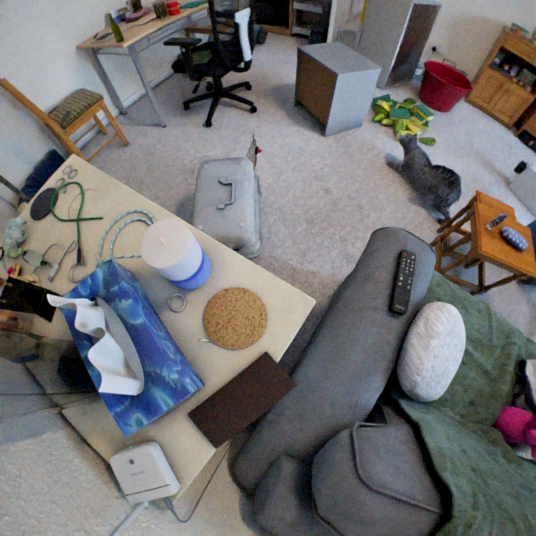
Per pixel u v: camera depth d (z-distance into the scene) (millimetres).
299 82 1501
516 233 745
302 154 1525
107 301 321
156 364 288
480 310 671
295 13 2012
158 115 1590
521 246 732
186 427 321
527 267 729
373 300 586
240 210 1039
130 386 250
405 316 566
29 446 228
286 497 330
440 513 222
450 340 502
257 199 1201
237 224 1015
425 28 1287
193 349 365
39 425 279
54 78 1181
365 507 250
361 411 500
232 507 385
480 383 581
